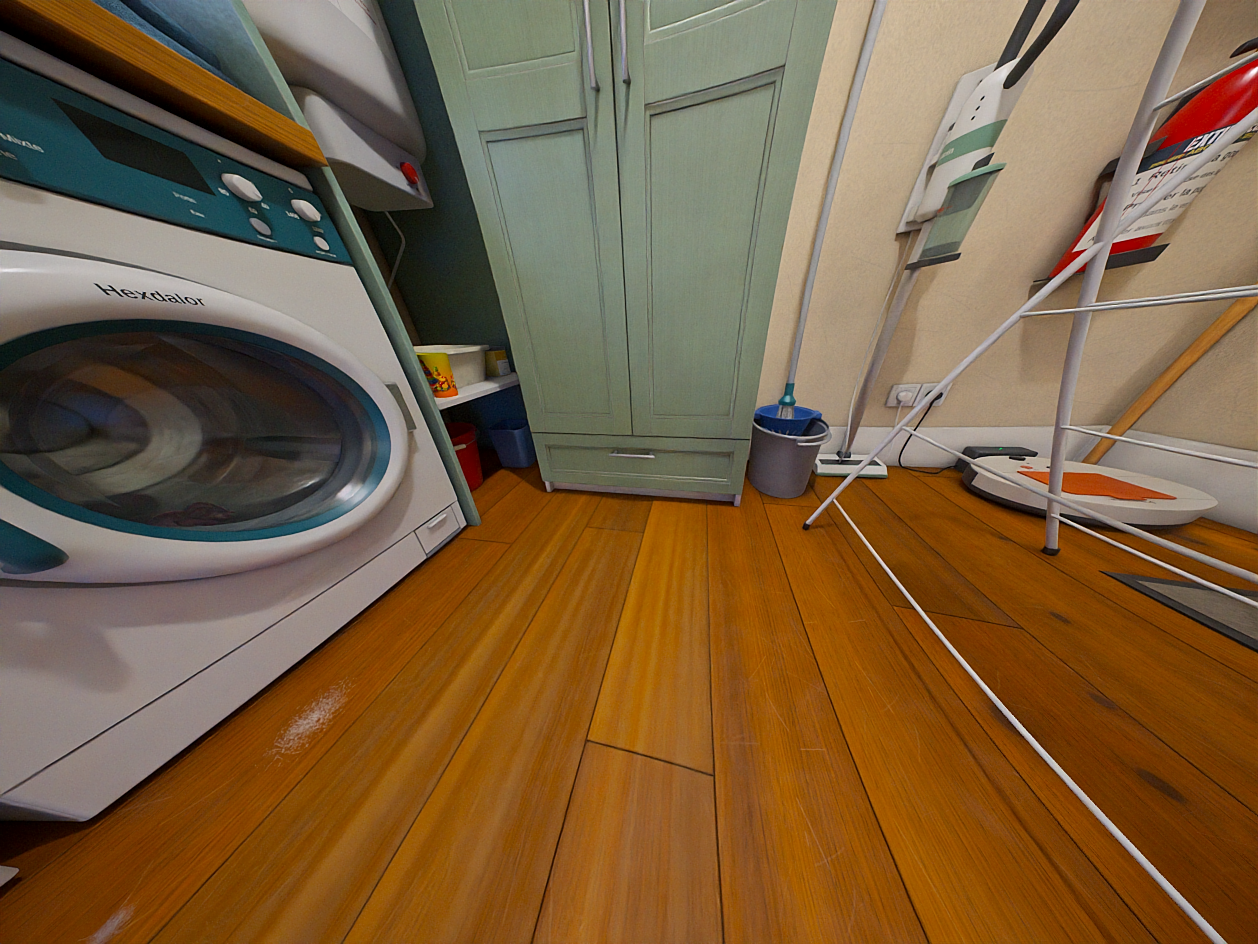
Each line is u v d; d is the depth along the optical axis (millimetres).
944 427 1195
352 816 451
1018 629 647
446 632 670
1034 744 397
